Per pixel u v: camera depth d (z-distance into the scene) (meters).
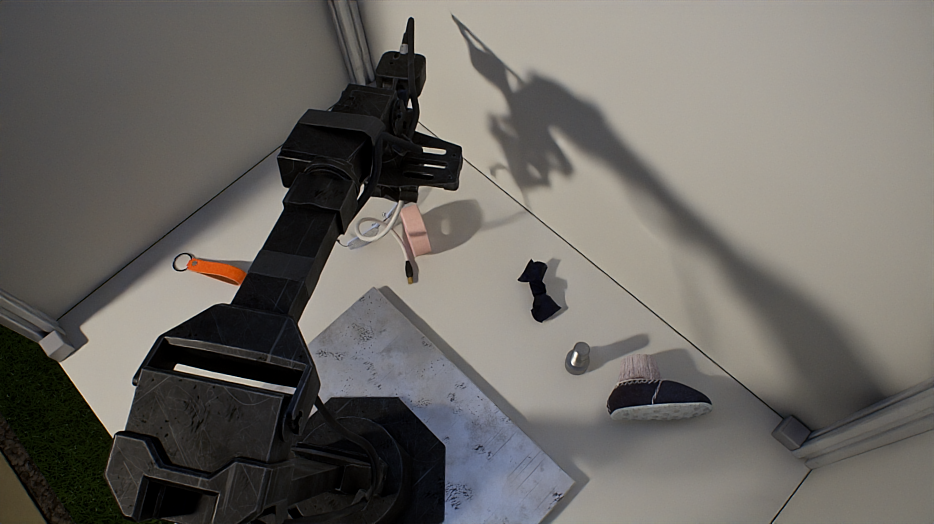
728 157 0.560
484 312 0.881
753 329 0.716
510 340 0.862
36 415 1.561
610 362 0.843
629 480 0.779
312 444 0.661
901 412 0.569
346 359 0.845
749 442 0.791
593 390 0.828
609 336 0.858
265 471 0.353
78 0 0.647
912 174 0.436
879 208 0.476
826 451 0.729
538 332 0.865
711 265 0.692
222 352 0.393
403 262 0.919
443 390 0.821
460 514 0.756
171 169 0.884
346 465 0.601
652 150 0.633
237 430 0.363
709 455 0.787
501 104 0.792
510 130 0.820
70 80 0.695
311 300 0.901
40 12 0.627
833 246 0.538
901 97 0.404
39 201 0.763
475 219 0.944
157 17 0.723
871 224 0.492
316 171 0.499
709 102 0.532
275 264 0.444
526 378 0.839
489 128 0.860
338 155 0.507
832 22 0.405
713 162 0.579
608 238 0.823
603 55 0.591
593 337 0.859
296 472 0.513
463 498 0.764
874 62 0.402
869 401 0.645
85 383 0.863
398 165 0.667
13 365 1.620
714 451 0.788
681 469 0.781
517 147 0.838
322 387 0.830
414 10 0.792
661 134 0.606
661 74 0.552
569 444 0.801
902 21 0.372
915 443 0.564
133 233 0.908
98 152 0.780
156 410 0.370
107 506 1.461
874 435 0.633
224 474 0.354
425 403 0.815
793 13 0.421
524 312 0.878
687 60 0.519
